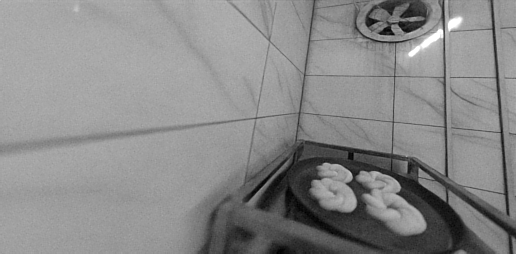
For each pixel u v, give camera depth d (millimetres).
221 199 297
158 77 175
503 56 622
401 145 673
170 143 195
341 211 324
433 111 660
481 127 602
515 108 581
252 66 358
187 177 222
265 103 439
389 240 271
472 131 607
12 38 96
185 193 221
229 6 271
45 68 108
